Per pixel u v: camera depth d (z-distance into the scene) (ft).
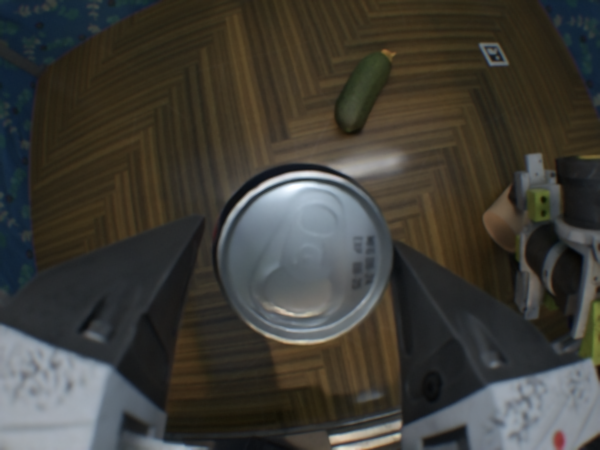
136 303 0.168
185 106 1.414
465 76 1.306
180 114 1.414
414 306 0.254
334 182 0.269
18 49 1.215
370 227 0.286
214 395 1.335
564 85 1.245
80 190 1.449
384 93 1.336
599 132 1.209
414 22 1.340
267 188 0.264
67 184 1.462
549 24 1.262
